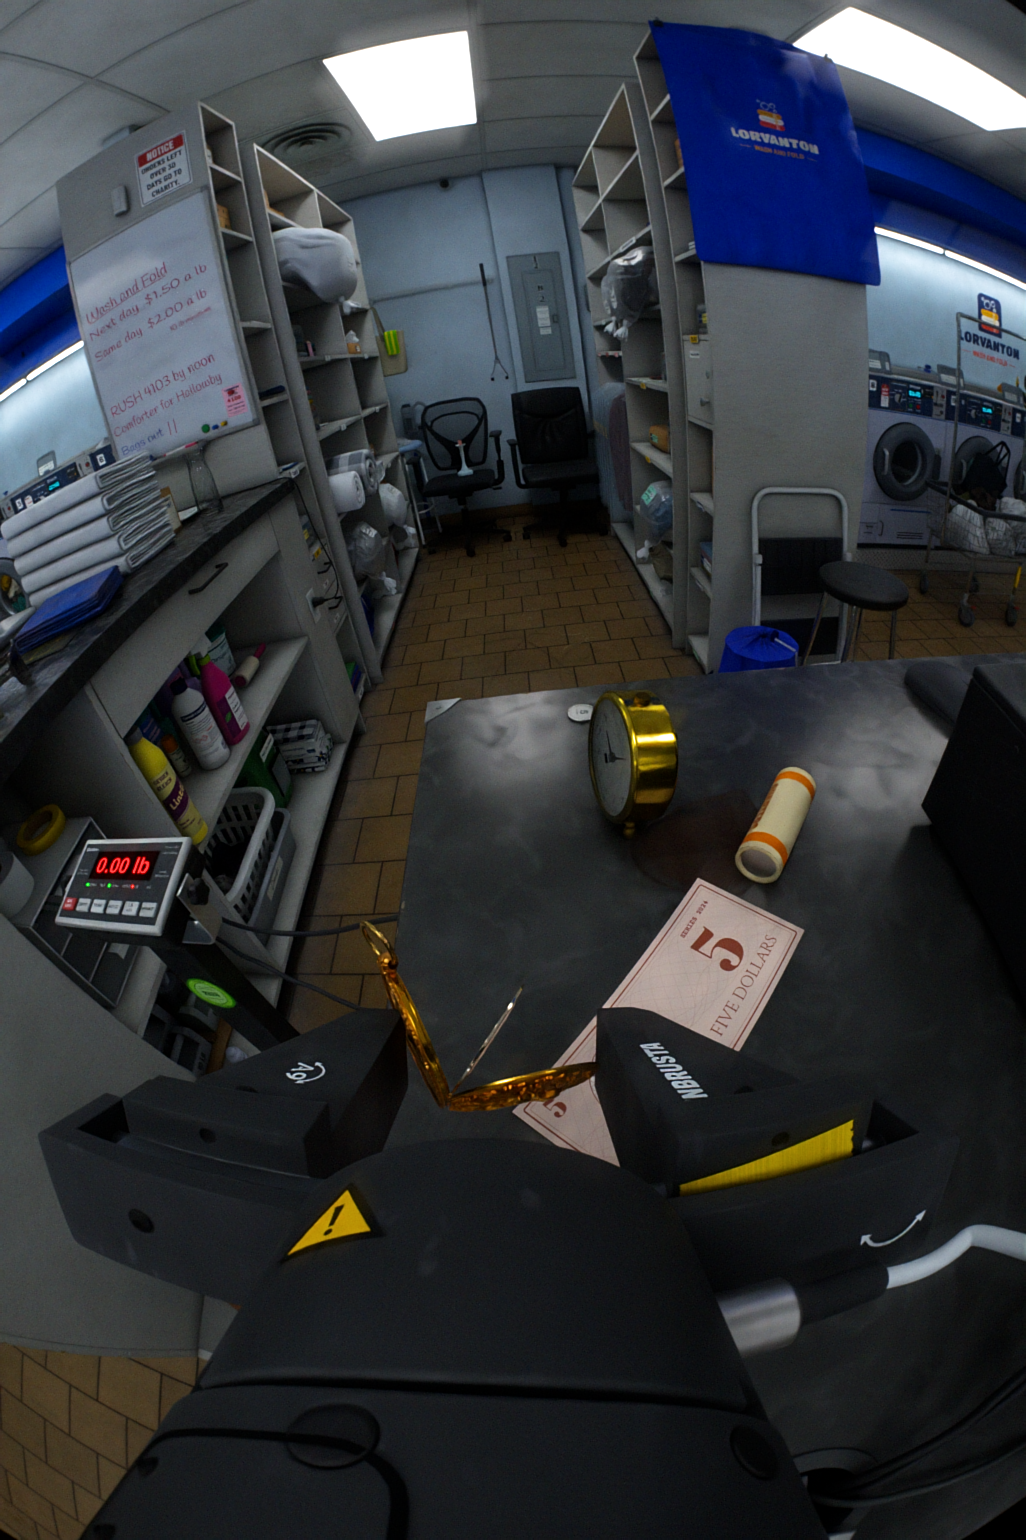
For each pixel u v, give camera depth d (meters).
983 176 0.975
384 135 1.707
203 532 1.247
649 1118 0.084
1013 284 2.231
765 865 0.271
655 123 1.006
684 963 0.254
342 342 2.256
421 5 0.599
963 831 0.239
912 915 0.240
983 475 2.073
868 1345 0.092
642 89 0.907
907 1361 0.077
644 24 0.700
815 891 0.268
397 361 2.996
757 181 0.936
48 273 1.660
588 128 1.822
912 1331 0.088
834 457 1.543
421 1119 0.214
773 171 0.903
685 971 0.250
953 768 0.247
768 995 0.231
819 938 0.247
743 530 1.755
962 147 0.802
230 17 0.421
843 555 1.712
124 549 1.053
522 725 0.419
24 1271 0.336
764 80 0.652
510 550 3.743
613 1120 0.114
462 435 3.674
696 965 0.252
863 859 0.276
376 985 1.424
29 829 0.826
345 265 1.629
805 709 0.383
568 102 1.486
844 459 1.542
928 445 2.333
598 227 2.308
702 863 0.298
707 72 0.683
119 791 0.926
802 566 1.751
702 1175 0.065
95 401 3.481
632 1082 0.099
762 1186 0.057
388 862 1.761
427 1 0.578
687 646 2.396
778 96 0.688
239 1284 0.054
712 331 1.327
